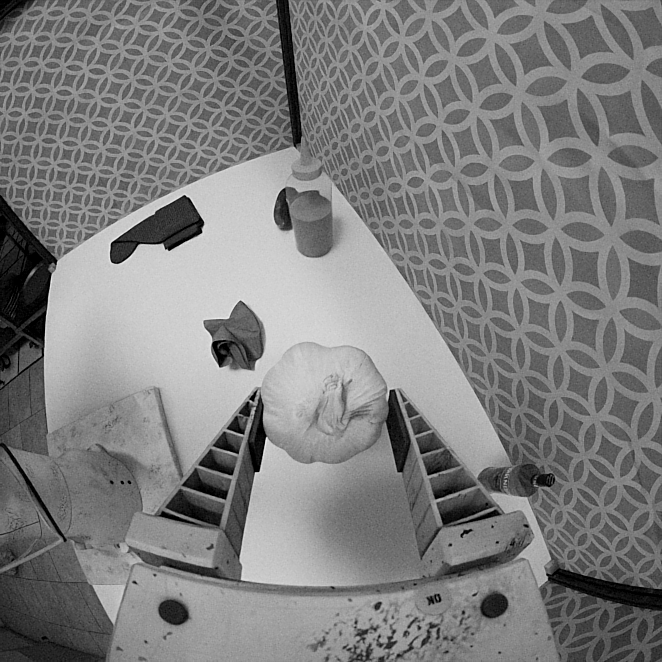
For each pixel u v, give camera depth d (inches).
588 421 8.25
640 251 4.63
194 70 16.14
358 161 18.35
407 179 14.36
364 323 18.75
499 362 13.32
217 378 17.55
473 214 11.08
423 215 14.63
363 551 13.16
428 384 16.99
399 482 14.75
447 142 10.25
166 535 2.23
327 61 14.46
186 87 17.17
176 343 18.60
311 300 19.55
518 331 11.24
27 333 42.41
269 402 4.24
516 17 3.77
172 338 18.76
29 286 41.72
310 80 18.04
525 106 5.99
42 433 42.17
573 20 2.32
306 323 18.88
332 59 13.85
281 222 20.76
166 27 11.48
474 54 6.22
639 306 5.18
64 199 18.77
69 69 9.60
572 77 3.84
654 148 2.80
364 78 12.51
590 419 8.13
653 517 4.33
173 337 18.79
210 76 17.29
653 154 2.93
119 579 11.01
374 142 15.36
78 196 19.59
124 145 18.61
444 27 6.28
